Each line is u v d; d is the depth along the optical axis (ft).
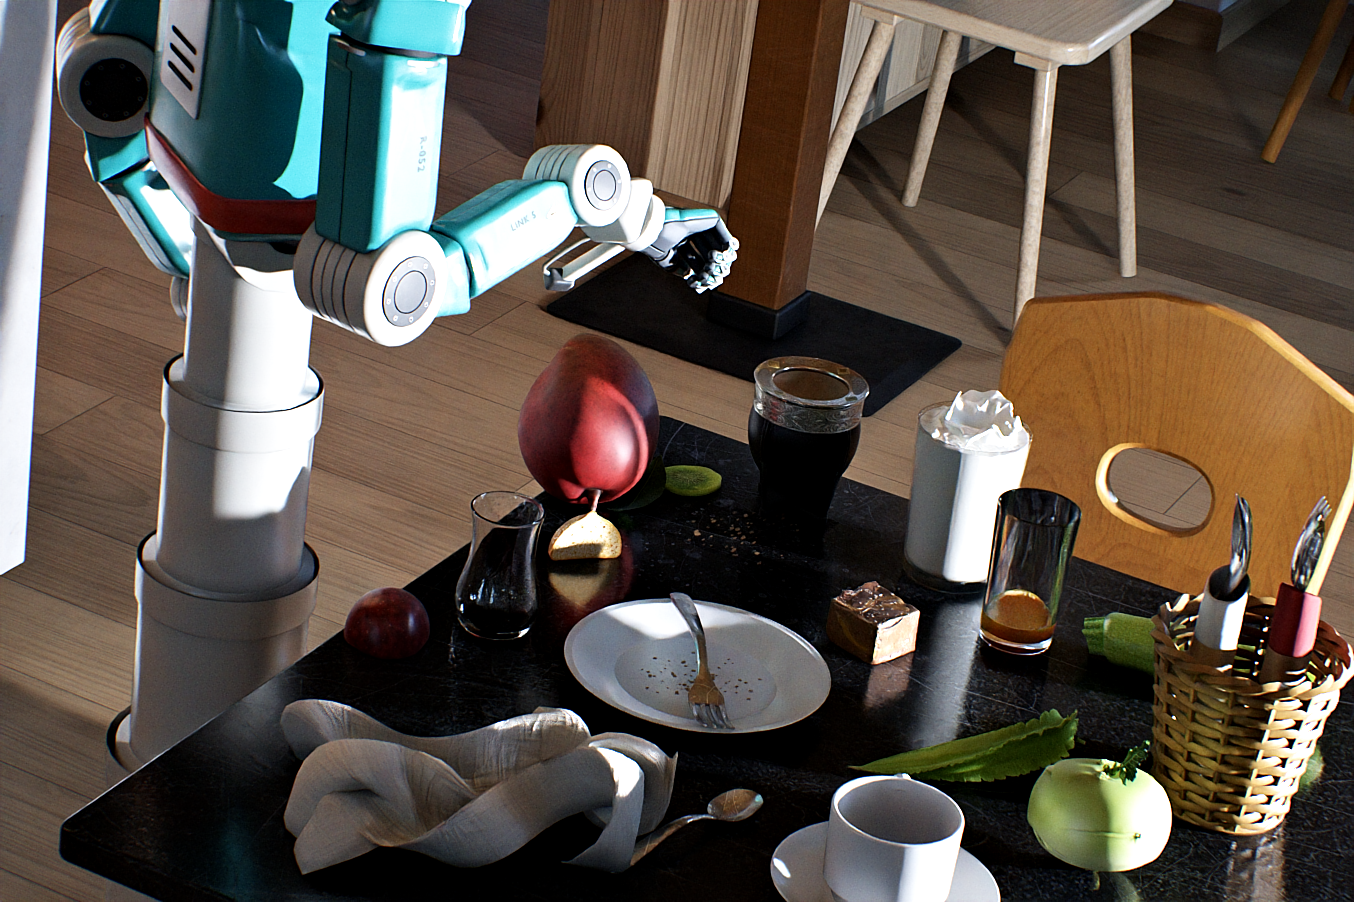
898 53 18.323
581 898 7.141
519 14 19.842
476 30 19.496
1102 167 18.867
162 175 8.318
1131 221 17.318
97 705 12.430
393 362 15.381
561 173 8.301
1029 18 16.054
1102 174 18.768
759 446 8.739
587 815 7.327
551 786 7.208
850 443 8.733
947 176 18.420
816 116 15.700
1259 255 17.996
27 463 12.506
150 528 13.683
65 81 8.592
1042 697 8.174
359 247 7.809
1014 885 7.412
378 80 7.660
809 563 8.631
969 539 8.516
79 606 13.052
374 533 13.900
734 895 7.229
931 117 17.611
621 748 7.326
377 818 7.178
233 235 8.101
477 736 7.392
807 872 7.280
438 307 7.981
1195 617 7.853
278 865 7.100
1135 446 9.611
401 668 7.889
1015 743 7.800
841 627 8.243
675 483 8.890
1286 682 7.669
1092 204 18.336
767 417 8.701
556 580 8.370
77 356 15.000
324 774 7.157
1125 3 16.460
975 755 7.726
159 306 15.580
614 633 8.083
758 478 9.025
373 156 7.723
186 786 7.321
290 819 7.206
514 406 15.142
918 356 16.093
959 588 8.619
